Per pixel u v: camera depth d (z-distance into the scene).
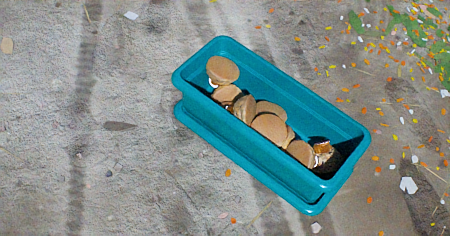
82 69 1.484
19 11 1.604
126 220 1.238
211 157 1.353
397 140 1.421
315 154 1.302
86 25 1.582
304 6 1.695
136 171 1.315
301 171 1.160
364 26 1.664
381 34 1.648
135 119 1.402
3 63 1.479
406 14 1.715
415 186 1.338
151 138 1.372
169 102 1.438
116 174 1.305
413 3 1.753
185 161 1.340
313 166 1.229
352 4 1.722
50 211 1.233
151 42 1.558
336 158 1.282
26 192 1.255
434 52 1.622
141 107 1.425
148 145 1.359
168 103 1.435
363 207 1.298
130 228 1.227
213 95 1.360
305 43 1.600
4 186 1.258
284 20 1.654
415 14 1.723
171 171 1.320
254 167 1.326
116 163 1.318
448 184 1.351
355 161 1.190
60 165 1.306
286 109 1.382
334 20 1.669
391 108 1.482
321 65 1.550
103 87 1.453
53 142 1.342
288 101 1.354
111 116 1.400
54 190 1.265
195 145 1.368
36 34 1.550
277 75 1.320
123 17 1.610
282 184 1.320
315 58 1.567
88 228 1.217
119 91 1.449
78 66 1.489
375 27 1.666
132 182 1.296
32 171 1.289
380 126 1.444
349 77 1.536
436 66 1.589
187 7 1.652
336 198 1.308
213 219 1.256
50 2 1.632
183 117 1.399
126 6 1.640
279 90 1.352
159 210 1.258
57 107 1.402
